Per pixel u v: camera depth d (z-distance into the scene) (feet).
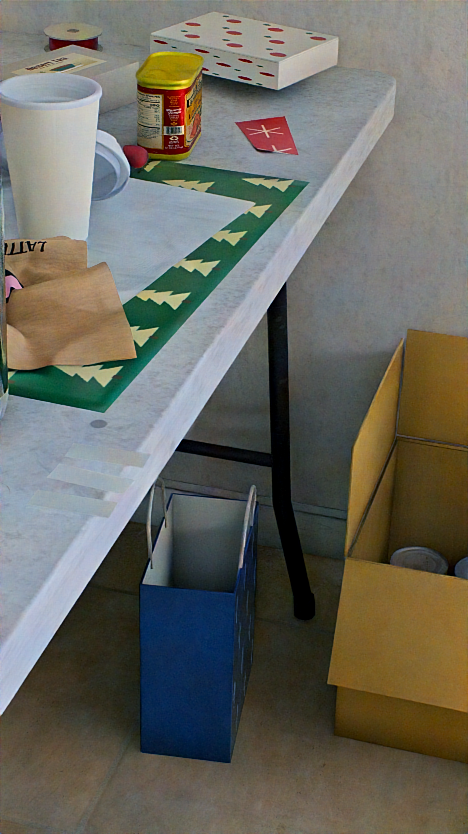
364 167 6.423
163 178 4.937
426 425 6.594
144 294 4.161
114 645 6.738
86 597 7.042
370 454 6.030
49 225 4.364
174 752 6.111
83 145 4.275
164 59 5.182
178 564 6.466
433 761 6.134
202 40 5.732
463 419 6.536
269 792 5.958
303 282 6.752
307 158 5.136
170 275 4.274
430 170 6.347
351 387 6.927
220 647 5.825
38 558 3.060
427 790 5.988
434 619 5.747
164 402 3.635
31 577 3.003
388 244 6.553
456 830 5.803
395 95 6.242
